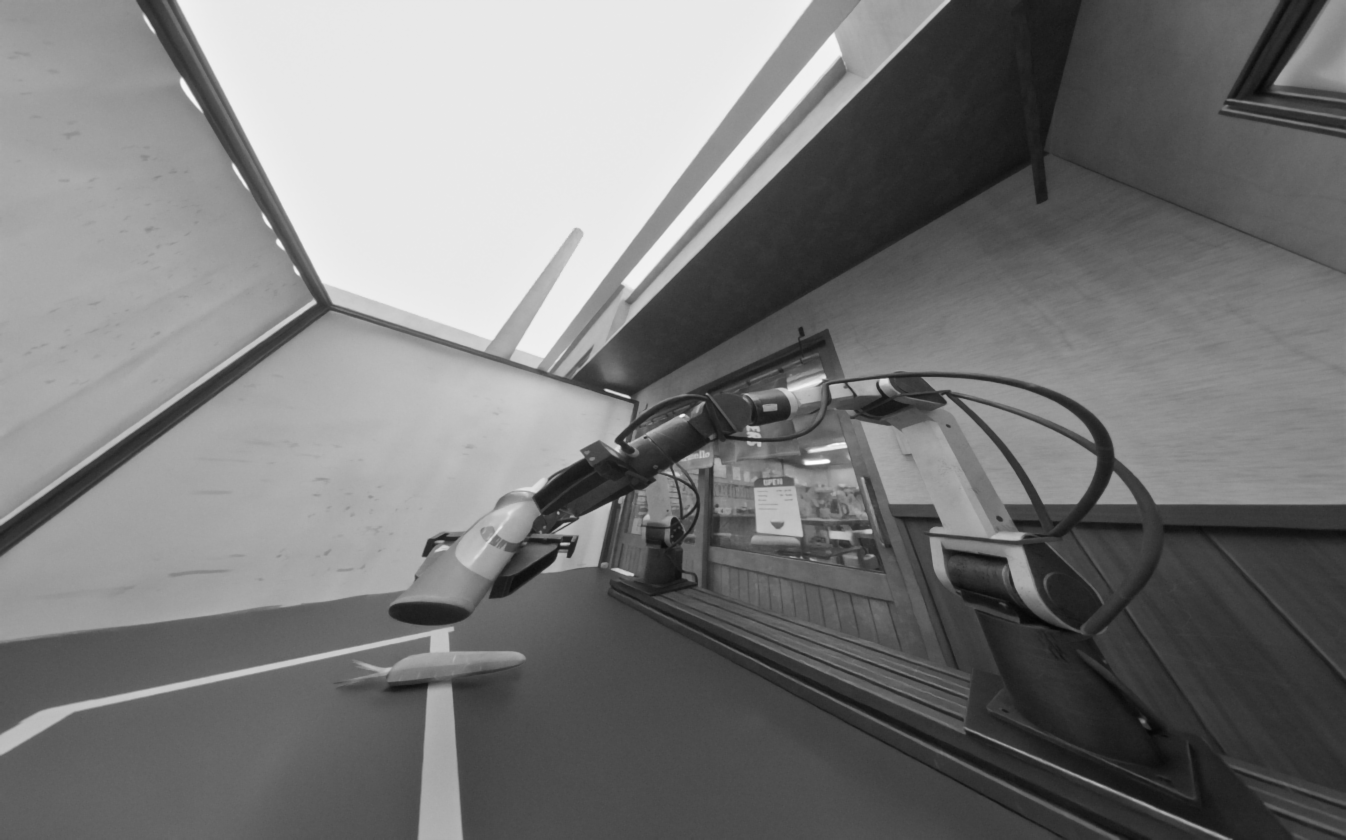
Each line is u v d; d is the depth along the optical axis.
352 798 0.177
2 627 0.359
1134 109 0.569
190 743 0.213
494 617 0.464
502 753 0.211
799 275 1.264
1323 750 0.326
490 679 0.300
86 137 0.283
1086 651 0.202
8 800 0.171
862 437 0.878
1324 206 0.416
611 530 0.932
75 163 0.282
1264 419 0.430
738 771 0.201
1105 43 0.555
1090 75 0.610
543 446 0.913
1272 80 0.291
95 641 0.359
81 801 0.171
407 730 0.230
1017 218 0.808
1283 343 0.444
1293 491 0.395
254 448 0.538
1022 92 0.634
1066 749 0.184
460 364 0.839
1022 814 0.175
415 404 0.735
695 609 0.444
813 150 0.766
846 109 0.684
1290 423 0.415
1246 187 0.481
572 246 4.628
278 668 0.311
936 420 0.324
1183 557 0.432
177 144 0.336
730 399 0.285
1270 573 0.384
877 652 0.316
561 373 6.256
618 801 0.179
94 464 0.419
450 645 0.370
